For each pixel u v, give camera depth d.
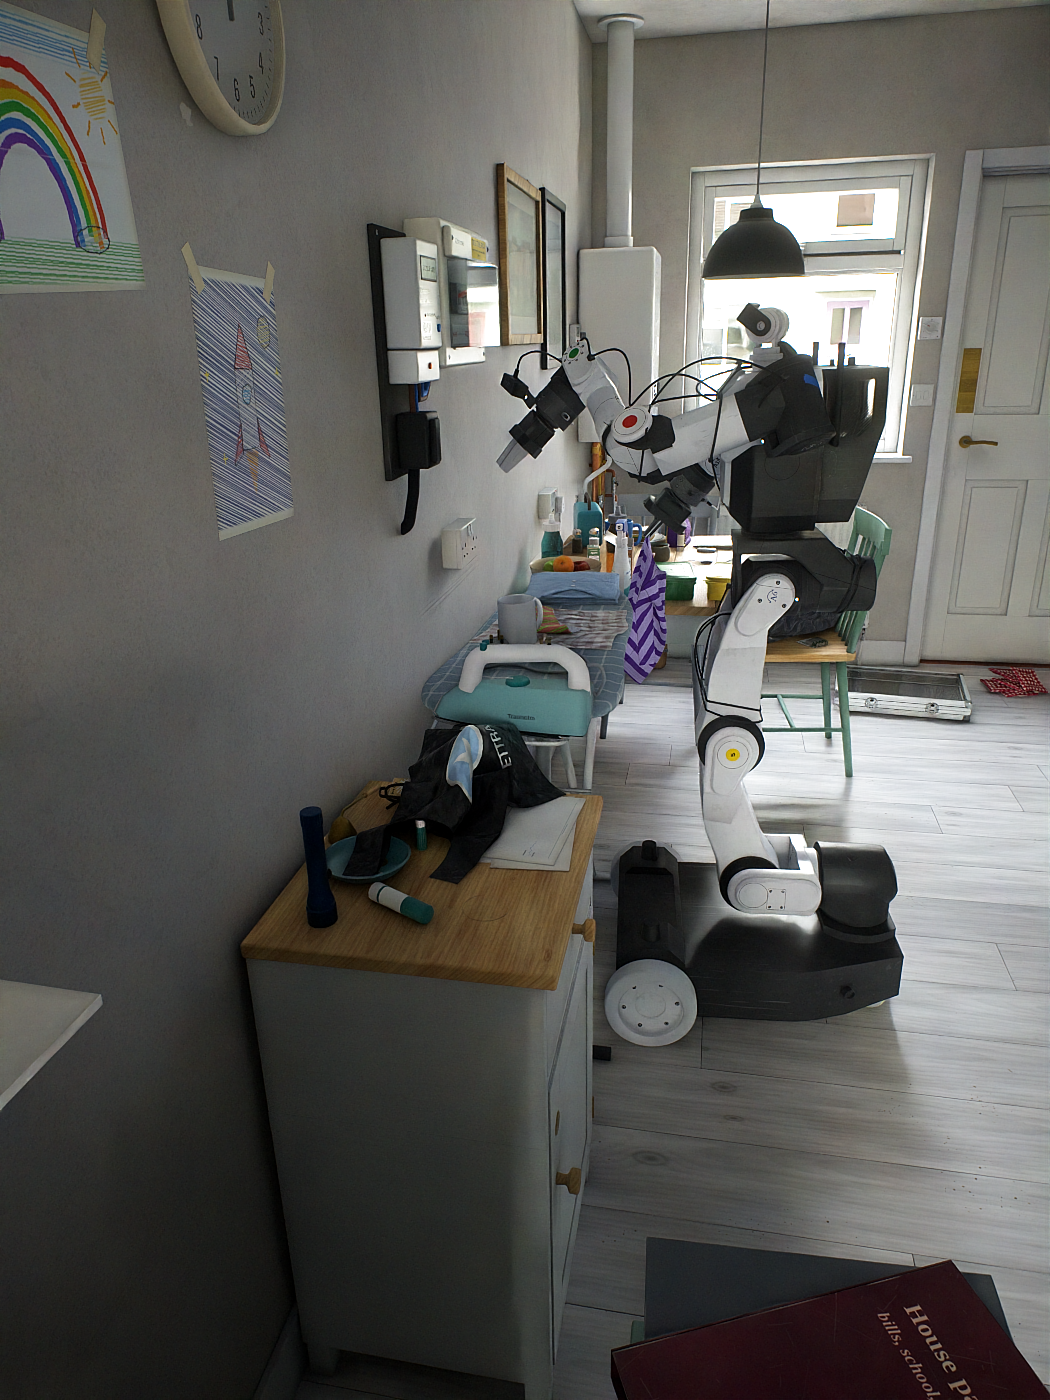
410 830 1.438
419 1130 1.234
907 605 4.342
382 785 1.586
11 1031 0.335
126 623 0.947
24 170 0.781
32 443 0.806
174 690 1.039
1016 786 3.250
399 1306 1.361
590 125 3.877
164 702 1.021
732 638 1.971
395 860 1.342
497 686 1.604
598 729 3.812
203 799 1.110
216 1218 1.188
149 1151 1.033
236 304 1.131
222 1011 1.179
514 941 1.167
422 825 1.365
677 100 3.830
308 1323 1.413
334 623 1.473
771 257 2.672
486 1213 1.263
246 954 1.180
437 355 1.714
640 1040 2.099
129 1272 1.006
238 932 1.210
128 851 0.969
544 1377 1.353
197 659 1.083
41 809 0.838
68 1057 0.890
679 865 2.496
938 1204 1.711
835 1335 0.787
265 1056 1.242
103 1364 0.968
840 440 1.795
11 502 0.785
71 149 0.835
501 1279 1.301
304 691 1.375
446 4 1.890
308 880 1.193
